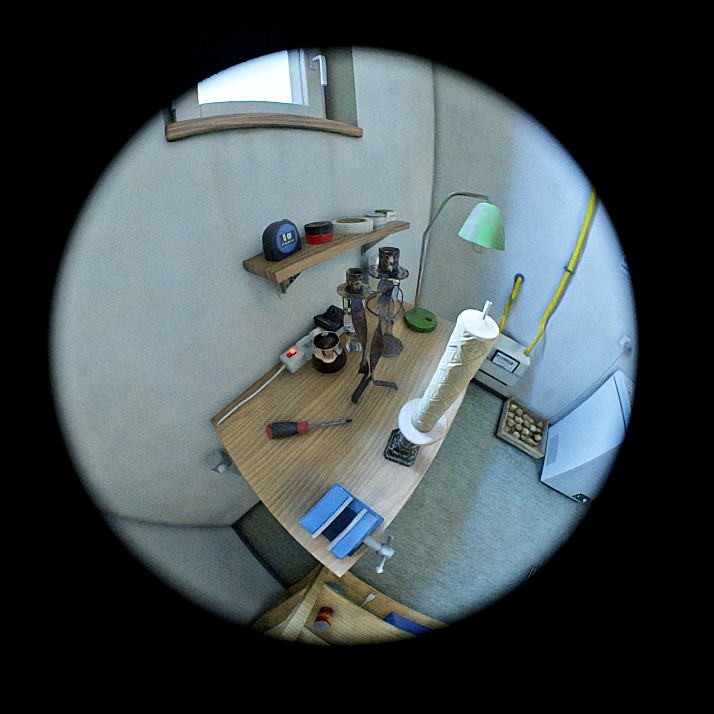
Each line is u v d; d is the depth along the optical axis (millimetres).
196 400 386
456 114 430
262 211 323
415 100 370
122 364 213
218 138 170
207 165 191
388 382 470
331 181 398
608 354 444
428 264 1172
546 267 621
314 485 334
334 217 473
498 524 645
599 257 336
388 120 376
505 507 708
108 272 146
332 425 430
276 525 819
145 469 287
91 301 134
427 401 208
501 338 978
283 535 777
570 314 609
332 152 345
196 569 281
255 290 407
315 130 278
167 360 296
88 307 131
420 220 877
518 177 470
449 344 154
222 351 403
